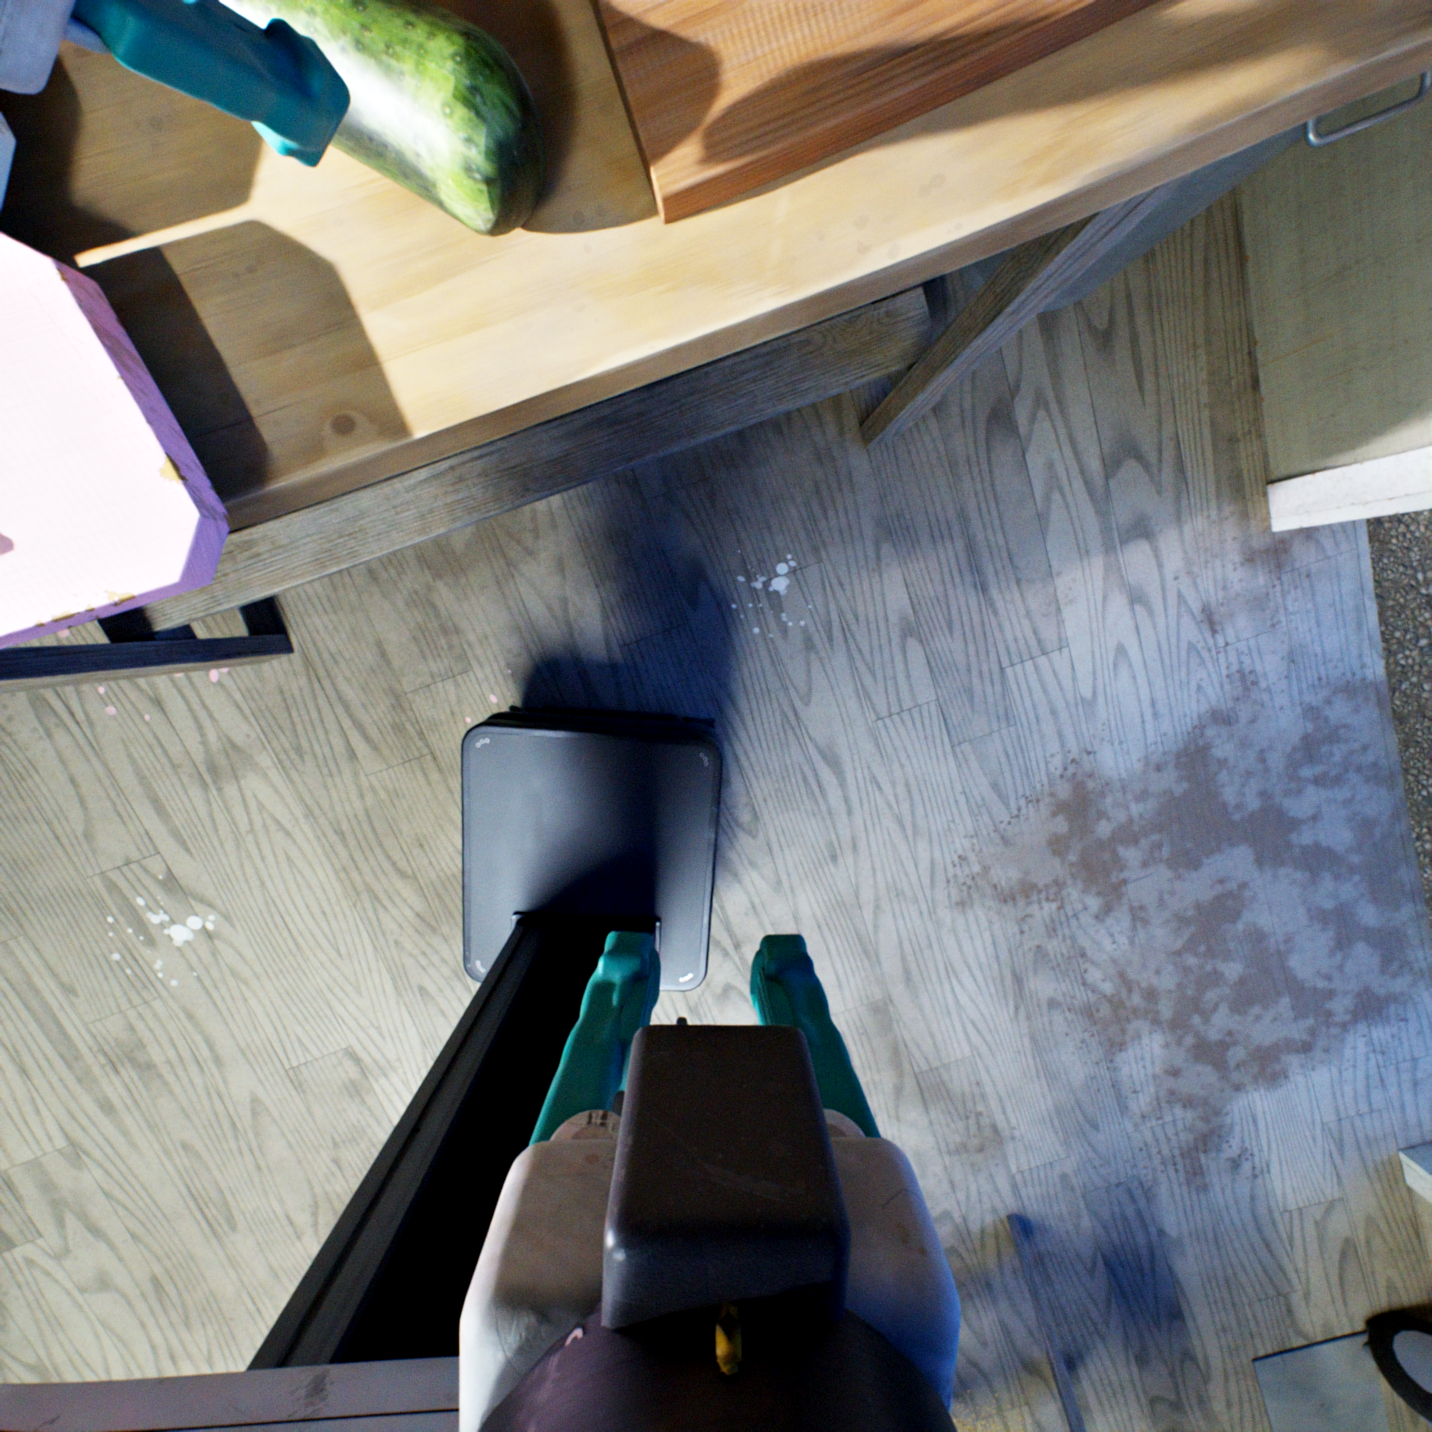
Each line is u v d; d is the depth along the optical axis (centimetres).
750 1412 6.4
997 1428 146.4
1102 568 110.3
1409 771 120.3
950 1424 7.7
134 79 25.0
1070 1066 129.9
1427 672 116.7
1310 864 123.3
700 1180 7.6
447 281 26.5
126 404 23.8
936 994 125.3
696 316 27.2
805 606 109.1
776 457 104.1
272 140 18.6
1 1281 126.6
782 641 110.1
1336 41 26.6
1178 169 29.3
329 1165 126.0
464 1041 66.4
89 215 25.7
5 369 23.5
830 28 23.9
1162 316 102.9
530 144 22.8
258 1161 125.0
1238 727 117.2
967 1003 126.0
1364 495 95.5
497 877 90.0
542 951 83.2
